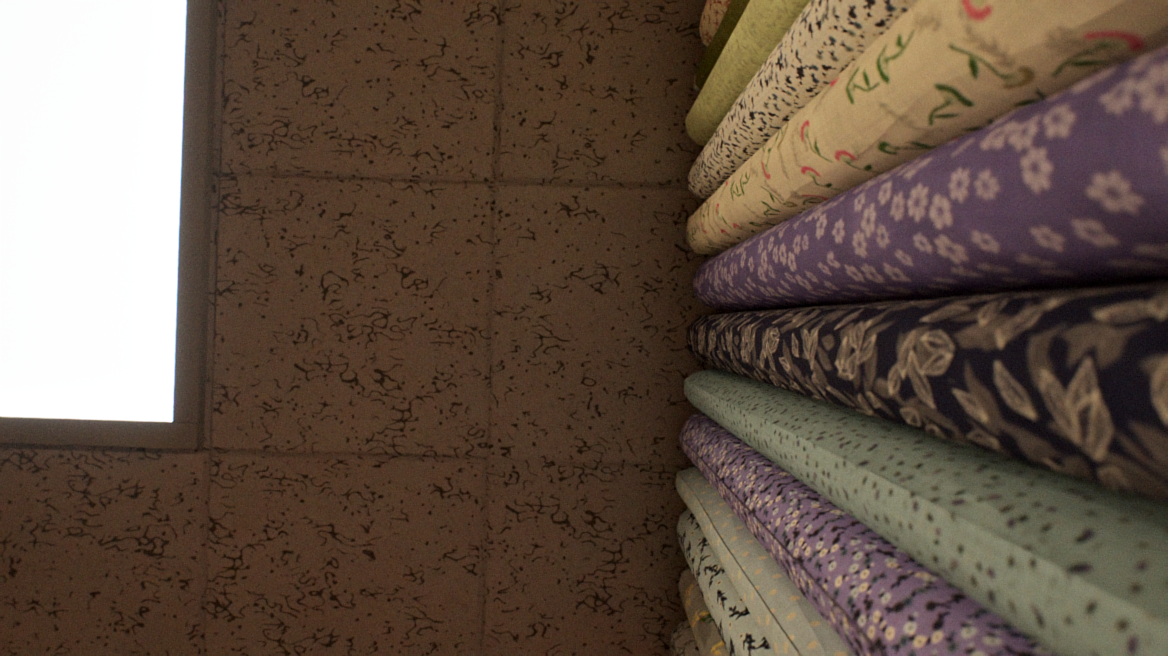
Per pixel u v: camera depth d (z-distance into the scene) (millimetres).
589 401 702
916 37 213
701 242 620
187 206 688
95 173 693
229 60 702
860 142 276
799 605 341
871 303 308
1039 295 188
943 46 202
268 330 701
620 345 702
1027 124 175
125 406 693
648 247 701
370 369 701
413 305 702
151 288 693
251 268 701
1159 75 133
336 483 701
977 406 182
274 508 701
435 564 702
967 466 215
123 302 693
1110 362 138
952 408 196
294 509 701
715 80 531
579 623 701
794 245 342
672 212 701
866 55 255
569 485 702
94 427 688
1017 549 162
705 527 518
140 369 693
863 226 262
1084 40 166
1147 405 128
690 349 642
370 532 701
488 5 700
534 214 701
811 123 307
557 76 701
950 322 204
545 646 701
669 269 702
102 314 693
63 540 701
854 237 272
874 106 250
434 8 701
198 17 688
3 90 693
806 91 362
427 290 702
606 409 702
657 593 701
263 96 702
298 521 701
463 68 701
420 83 701
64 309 693
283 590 702
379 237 701
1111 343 139
